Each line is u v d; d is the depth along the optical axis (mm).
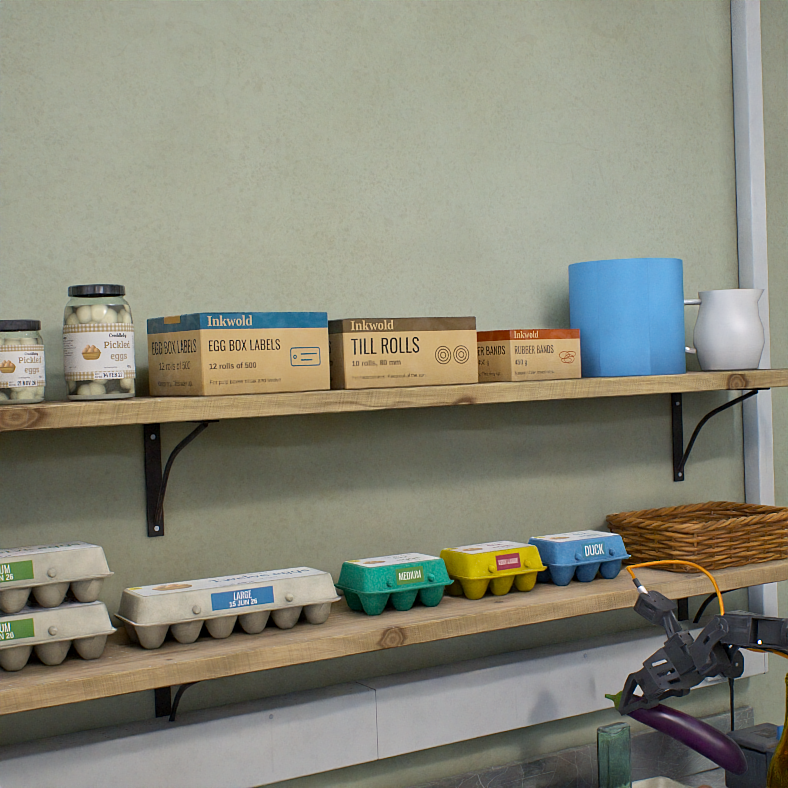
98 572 1624
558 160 2259
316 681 2008
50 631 1583
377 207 2065
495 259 2188
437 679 2037
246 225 1944
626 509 2343
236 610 1720
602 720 2313
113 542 1836
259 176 1956
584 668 2194
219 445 1922
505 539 2200
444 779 2122
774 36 2544
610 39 2321
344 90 2033
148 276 1863
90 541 1818
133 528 1852
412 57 2100
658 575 2100
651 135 2374
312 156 2003
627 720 2345
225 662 1634
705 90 2445
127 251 1846
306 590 1774
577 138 2281
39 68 1780
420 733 2020
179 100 1888
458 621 1821
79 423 1534
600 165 2309
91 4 1818
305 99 1997
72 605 1620
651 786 2274
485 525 2178
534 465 2232
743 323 2225
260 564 1957
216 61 1918
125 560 1845
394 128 2082
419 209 2107
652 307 2066
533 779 2207
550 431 2250
